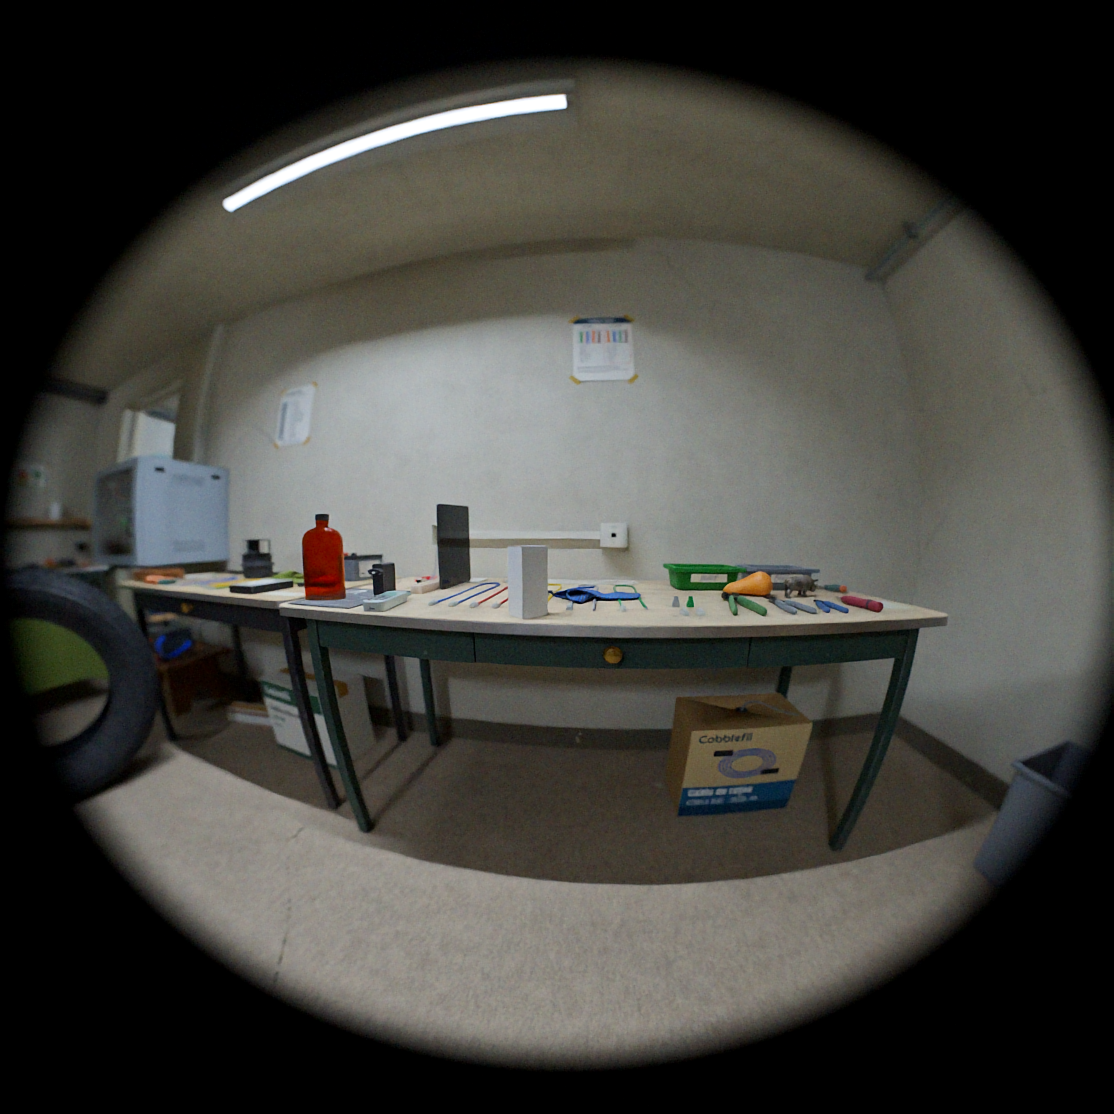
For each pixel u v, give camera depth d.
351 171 0.546
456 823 0.777
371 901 0.480
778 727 0.762
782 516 1.063
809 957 0.323
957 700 0.767
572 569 1.143
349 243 0.909
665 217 0.882
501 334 1.092
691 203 0.797
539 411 1.107
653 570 1.119
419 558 1.189
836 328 0.969
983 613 0.718
